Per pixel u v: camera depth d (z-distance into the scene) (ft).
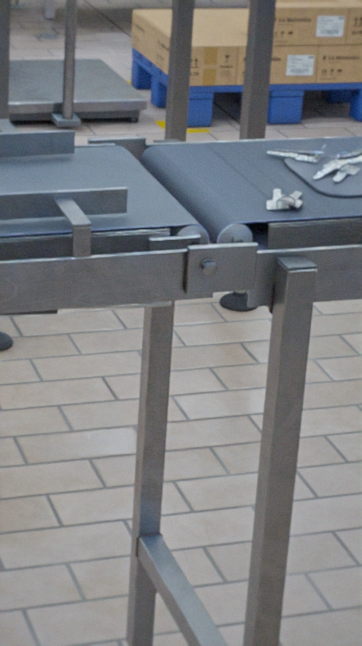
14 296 5.451
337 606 8.948
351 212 5.974
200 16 19.165
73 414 11.014
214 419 11.074
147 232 5.696
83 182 6.126
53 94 17.856
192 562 9.294
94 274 5.515
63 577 9.058
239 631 8.657
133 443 10.661
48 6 21.585
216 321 12.731
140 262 5.553
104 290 5.551
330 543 9.592
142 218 5.771
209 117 18.018
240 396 11.449
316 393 11.575
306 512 9.928
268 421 5.869
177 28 13.904
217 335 12.467
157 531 7.656
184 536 9.565
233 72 17.894
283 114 18.298
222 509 9.899
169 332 7.251
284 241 5.885
